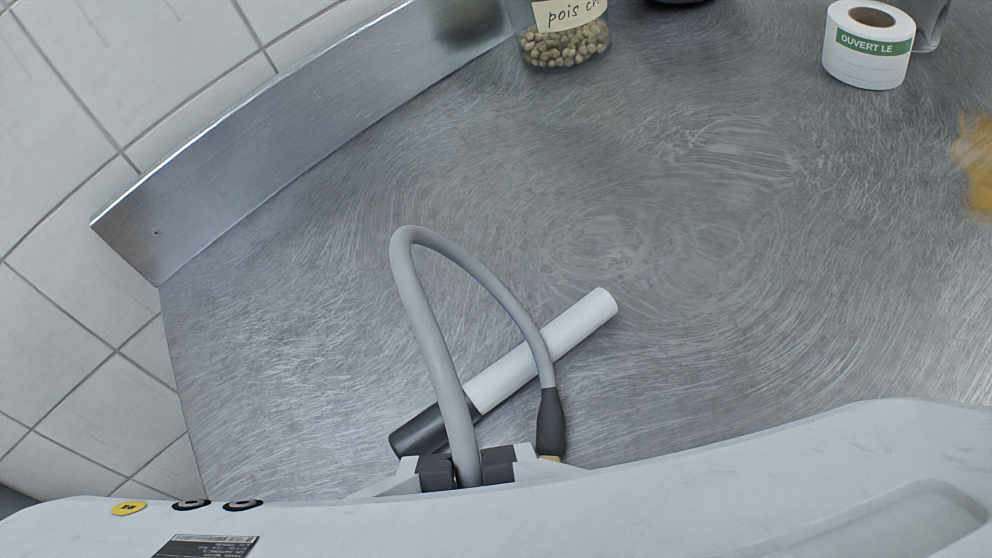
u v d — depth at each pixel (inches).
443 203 13.71
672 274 10.07
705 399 8.17
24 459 15.47
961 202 8.58
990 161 8.85
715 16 16.51
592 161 13.06
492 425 9.11
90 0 10.81
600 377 9.10
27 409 14.86
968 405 2.42
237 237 15.91
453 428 4.94
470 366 10.11
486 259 11.90
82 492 18.12
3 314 12.96
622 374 9.00
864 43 10.88
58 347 14.91
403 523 2.87
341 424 10.04
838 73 12.25
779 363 8.09
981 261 7.58
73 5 10.56
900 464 2.28
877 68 11.14
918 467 2.17
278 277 13.82
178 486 21.81
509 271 11.45
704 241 10.34
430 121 16.80
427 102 17.77
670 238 10.68
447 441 8.78
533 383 9.45
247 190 16.09
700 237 10.44
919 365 7.00
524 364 8.99
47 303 14.00
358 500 3.31
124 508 3.02
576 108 14.86
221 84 14.74
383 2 16.66
